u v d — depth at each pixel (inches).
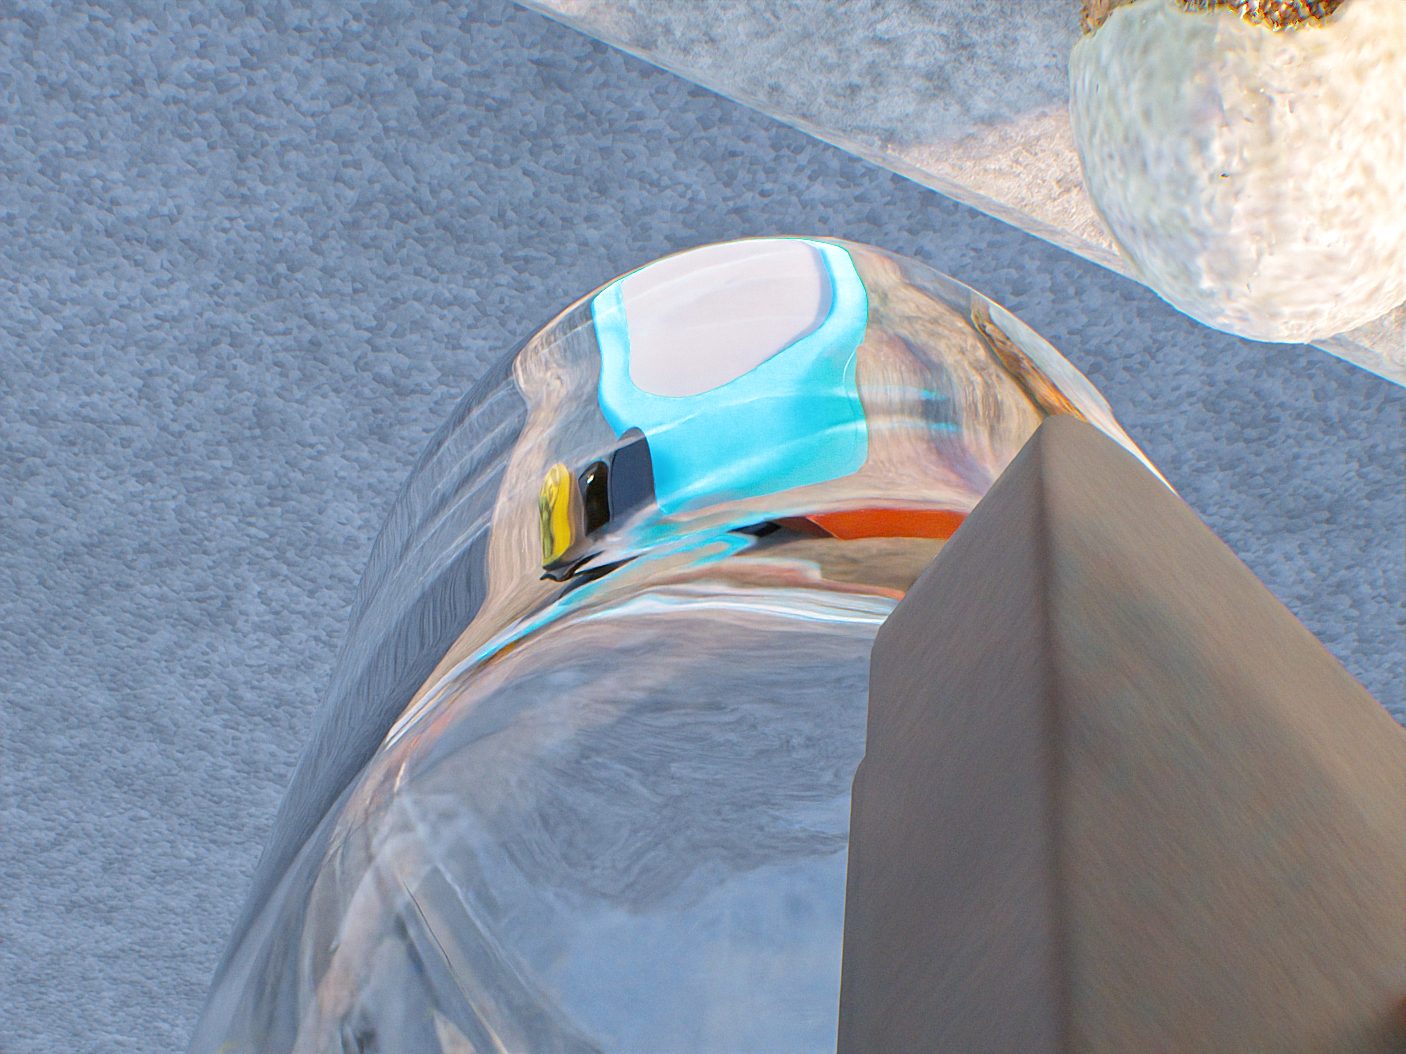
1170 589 2.30
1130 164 21.09
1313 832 2.19
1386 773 2.41
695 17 23.79
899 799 2.13
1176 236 21.07
